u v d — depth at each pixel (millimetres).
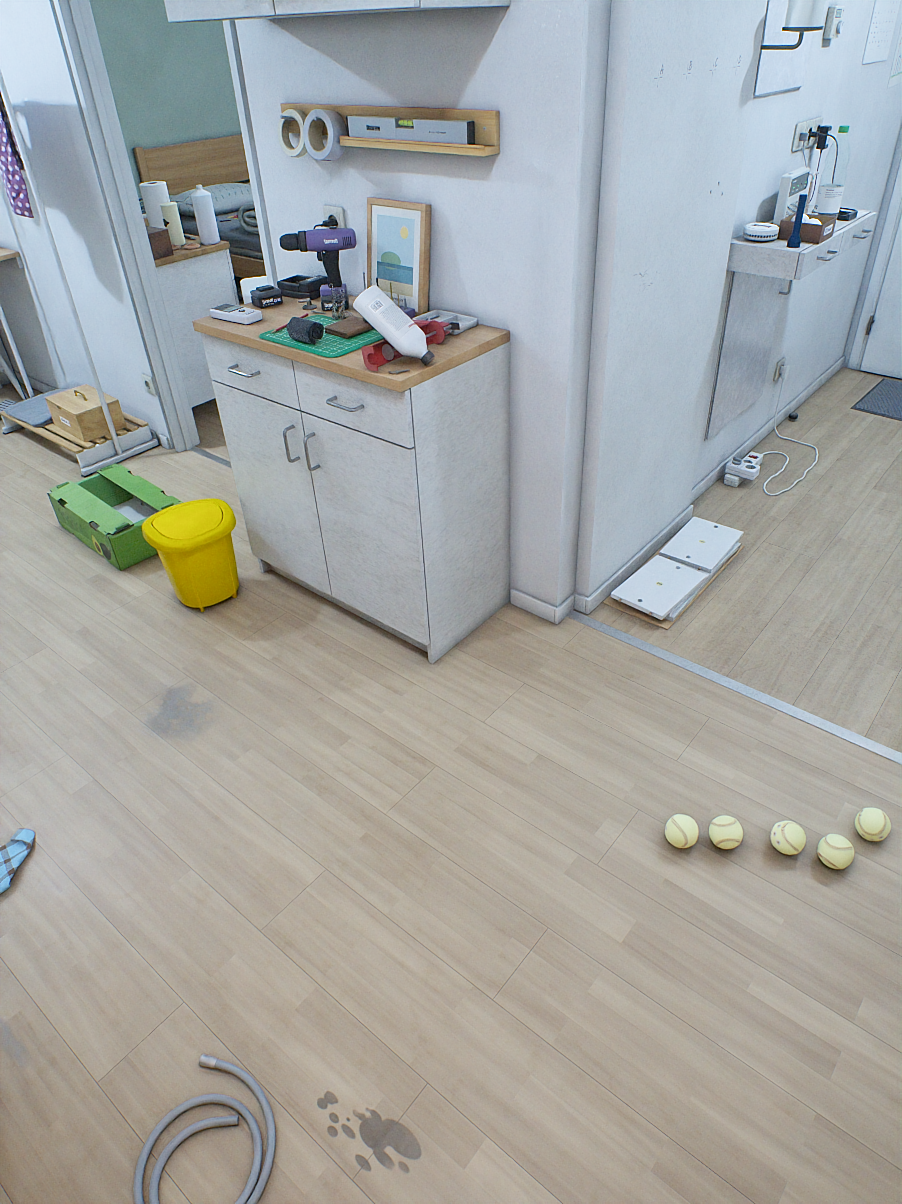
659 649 2322
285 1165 1302
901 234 3585
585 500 2260
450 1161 1300
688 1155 1294
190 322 3495
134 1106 1381
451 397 1922
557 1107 1360
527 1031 1465
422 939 1620
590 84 1615
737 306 2645
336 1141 1329
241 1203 1250
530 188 1778
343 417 1977
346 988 1543
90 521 2753
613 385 2069
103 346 3479
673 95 1785
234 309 2159
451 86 1777
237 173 5789
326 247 2098
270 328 2092
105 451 3399
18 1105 1386
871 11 2664
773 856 1748
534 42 1608
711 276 2302
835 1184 1252
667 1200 1245
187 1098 1390
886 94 3098
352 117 1935
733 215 2269
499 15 1626
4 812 1918
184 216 5381
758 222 2554
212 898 1712
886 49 2902
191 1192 1274
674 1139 1314
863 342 3936
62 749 2081
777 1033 1445
